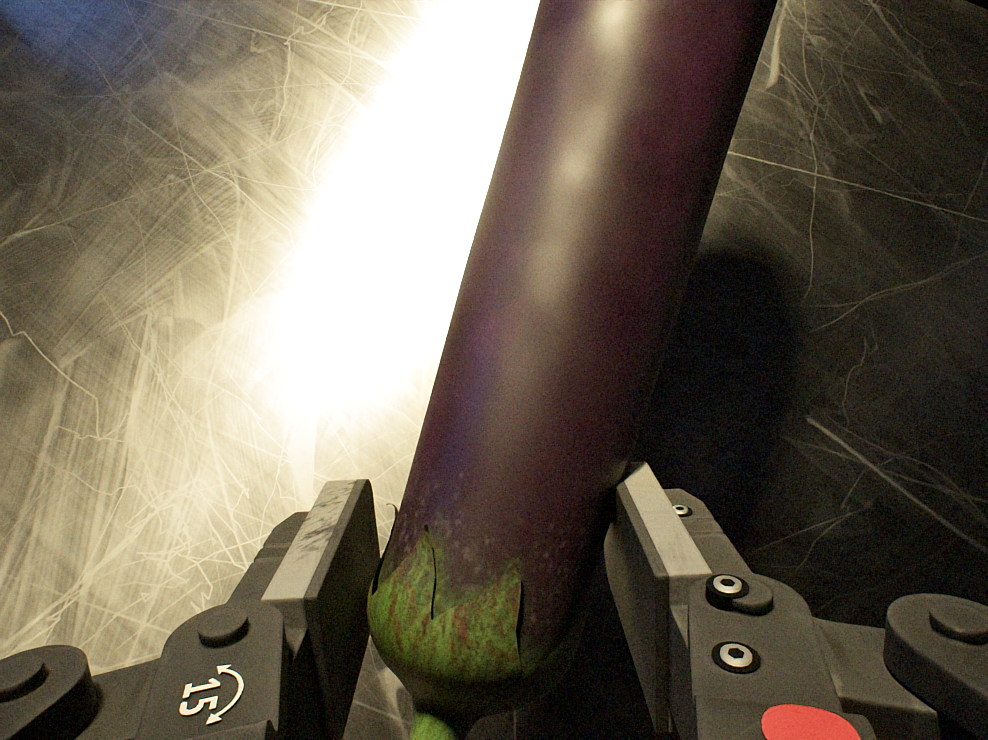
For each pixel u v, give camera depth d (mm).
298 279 211
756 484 182
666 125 111
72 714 65
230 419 194
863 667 68
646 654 87
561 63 116
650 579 81
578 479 96
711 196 120
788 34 242
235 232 218
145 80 244
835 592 171
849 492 180
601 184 107
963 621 64
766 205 215
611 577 113
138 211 223
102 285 212
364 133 232
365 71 242
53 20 258
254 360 201
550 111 114
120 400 197
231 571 178
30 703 63
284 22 253
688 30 114
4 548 182
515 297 103
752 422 188
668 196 110
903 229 210
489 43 245
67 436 194
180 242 217
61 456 191
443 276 209
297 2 257
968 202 213
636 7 114
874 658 69
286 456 189
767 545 176
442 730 94
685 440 187
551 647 93
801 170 220
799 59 237
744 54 121
